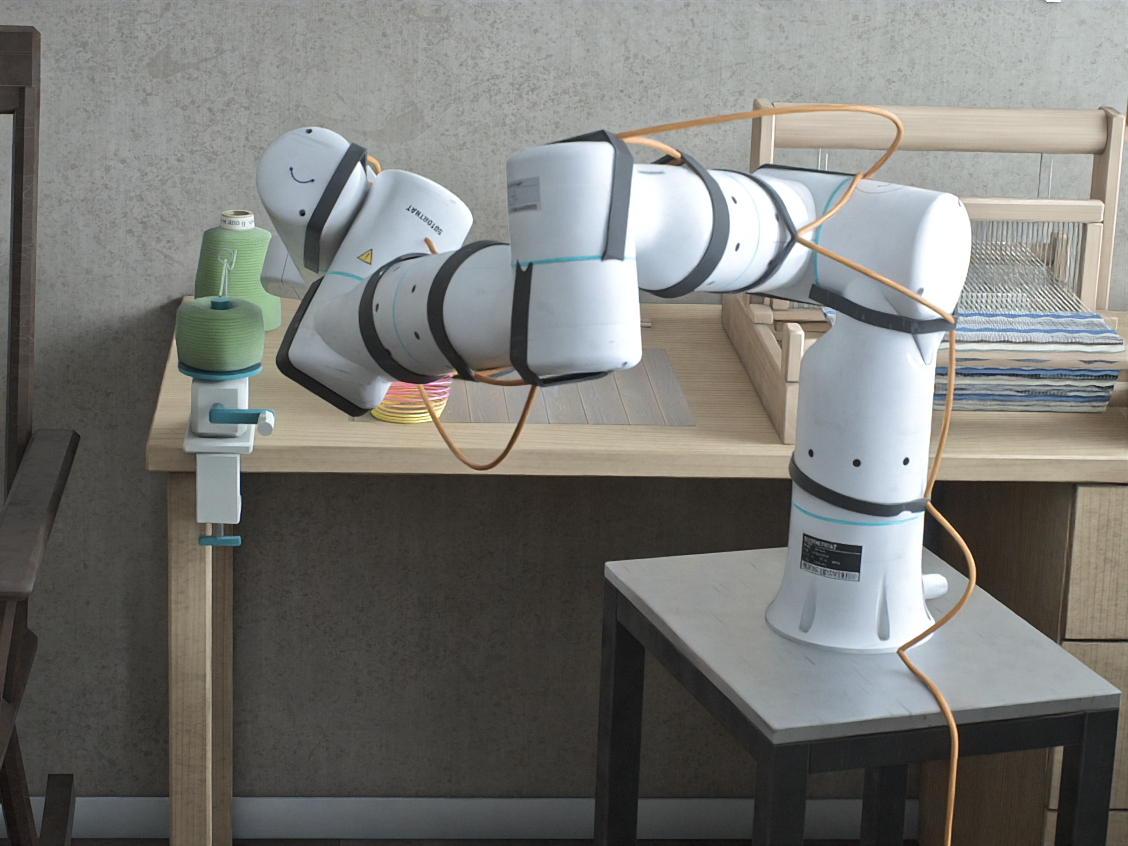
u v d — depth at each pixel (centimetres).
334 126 340.4
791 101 343.7
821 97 343.8
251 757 363.8
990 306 318.1
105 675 359.0
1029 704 245.6
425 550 357.2
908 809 372.1
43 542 280.8
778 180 244.4
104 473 351.1
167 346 346.9
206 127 339.3
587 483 356.2
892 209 246.2
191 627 294.1
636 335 220.9
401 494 354.8
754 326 314.0
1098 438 299.5
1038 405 299.4
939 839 358.8
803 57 342.2
